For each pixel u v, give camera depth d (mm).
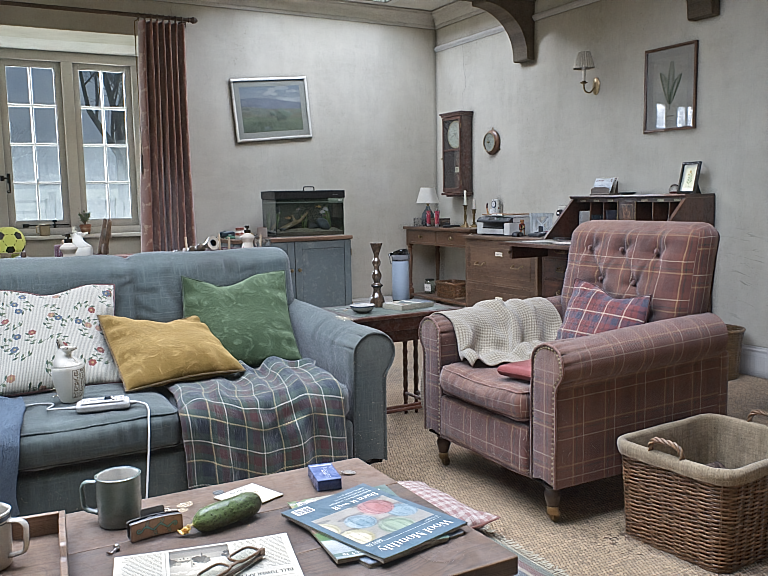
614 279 3010
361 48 6804
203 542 1395
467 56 6747
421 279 7325
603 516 2581
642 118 5115
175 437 2373
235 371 2715
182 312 3023
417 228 6909
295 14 6473
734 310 4616
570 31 5634
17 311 2681
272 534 1423
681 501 2261
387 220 7090
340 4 6564
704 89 4685
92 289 2825
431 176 7271
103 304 2811
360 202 6941
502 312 3099
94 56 6578
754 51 4381
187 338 2737
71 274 2853
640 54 5091
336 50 6693
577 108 5630
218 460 2413
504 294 5719
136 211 6906
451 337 2988
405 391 3838
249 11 6297
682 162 4864
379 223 7054
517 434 2575
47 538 1406
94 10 5639
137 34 5901
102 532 1445
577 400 2453
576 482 2483
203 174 6243
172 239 6051
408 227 7043
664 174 4992
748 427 2555
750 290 4514
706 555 2210
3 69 6301
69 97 6515
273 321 3012
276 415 2509
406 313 3368
